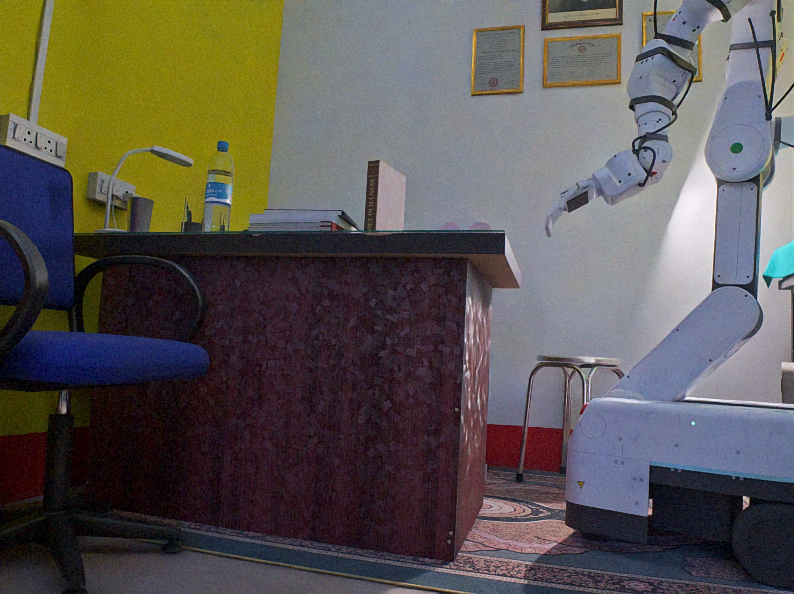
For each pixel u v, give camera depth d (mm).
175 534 1296
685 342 1519
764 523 1253
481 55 2752
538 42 2699
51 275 1428
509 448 2556
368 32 2932
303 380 1469
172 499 1534
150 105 2100
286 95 3018
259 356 1507
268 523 1456
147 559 1246
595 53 2612
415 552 1355
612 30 2614
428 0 2864
